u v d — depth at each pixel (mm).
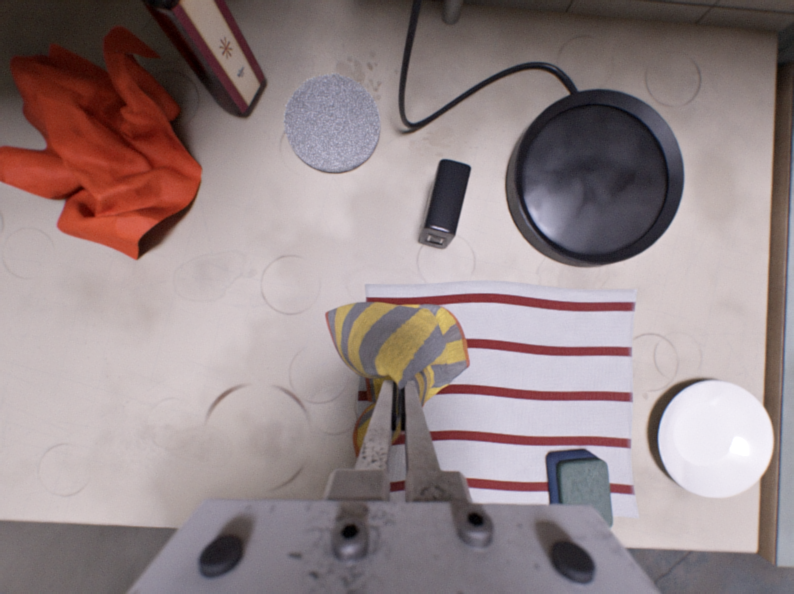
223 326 334
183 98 337
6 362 327
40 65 260
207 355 333
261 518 55
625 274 346
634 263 347
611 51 350
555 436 340
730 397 335
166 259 333
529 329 341
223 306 334
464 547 50
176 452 330
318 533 53
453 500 68
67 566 667
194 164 330
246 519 55
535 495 338
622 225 330
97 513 327
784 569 1243
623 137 328
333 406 335
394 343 202
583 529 54
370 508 58
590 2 337
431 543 51
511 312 341
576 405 341
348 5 343
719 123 352
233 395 333
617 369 343
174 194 323
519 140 334
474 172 344
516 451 339
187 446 330
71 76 267
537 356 341
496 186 344
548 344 342
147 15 337
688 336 347
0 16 333
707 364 347
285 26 341
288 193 338
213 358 333
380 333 224
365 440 99
